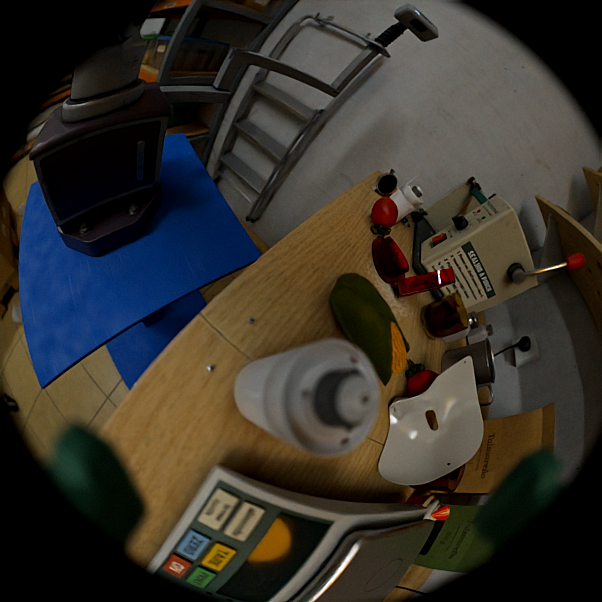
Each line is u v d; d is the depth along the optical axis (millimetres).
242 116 748
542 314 359
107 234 191
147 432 95
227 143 849
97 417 424
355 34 282
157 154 188
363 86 480
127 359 644
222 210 381
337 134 670
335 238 314
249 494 86
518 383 323
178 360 137
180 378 132
